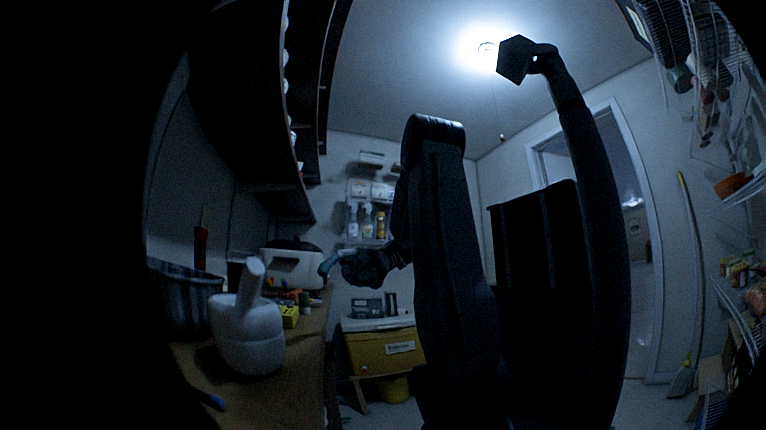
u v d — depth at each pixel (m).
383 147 1.785
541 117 1.651
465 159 2.353
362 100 1.262
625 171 2.843
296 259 0.717
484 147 2.143
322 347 0.246
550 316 0.307
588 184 0.216
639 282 3.445
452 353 0.183
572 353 0.260
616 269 0.181
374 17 0.656
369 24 0.690
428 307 0.206
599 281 0.195
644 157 0.944
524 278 0.367
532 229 0.366
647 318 1.621
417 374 0.196
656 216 0.870
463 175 0.296
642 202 5.363
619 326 0.165
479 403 0.167
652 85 0.802
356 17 0.619
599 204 0.204
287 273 0.695
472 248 0.252
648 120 0.887
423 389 0.176
